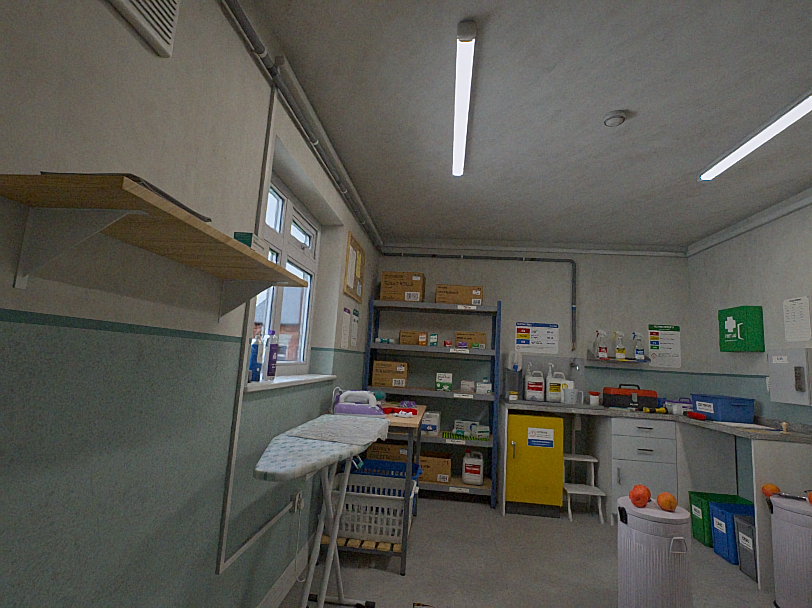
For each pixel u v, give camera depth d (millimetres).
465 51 1623
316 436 1598
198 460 1296
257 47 1462
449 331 4185
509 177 2829
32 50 731
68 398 836
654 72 1756
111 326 936
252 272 1240
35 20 734
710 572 2589
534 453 3426
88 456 890
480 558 2596
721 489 3225
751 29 1507
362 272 3544
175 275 1147
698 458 3273
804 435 2546
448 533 2946
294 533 2197
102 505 933
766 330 3016
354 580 2250
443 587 2235
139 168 996
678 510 1991
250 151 1532
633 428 3351
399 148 2531
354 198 3078
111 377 942
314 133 2202
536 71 1797
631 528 1979
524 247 4196
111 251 926
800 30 1497
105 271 912
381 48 1720
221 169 1347
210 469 1366
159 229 836
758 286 3115
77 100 824
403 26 1598
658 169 2587
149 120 1021
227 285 1394
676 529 1893
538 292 4156
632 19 1499
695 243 3952
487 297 4198
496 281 4213
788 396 2686
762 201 2949
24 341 743
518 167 2678
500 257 4193
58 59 780
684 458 3282
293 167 2050
